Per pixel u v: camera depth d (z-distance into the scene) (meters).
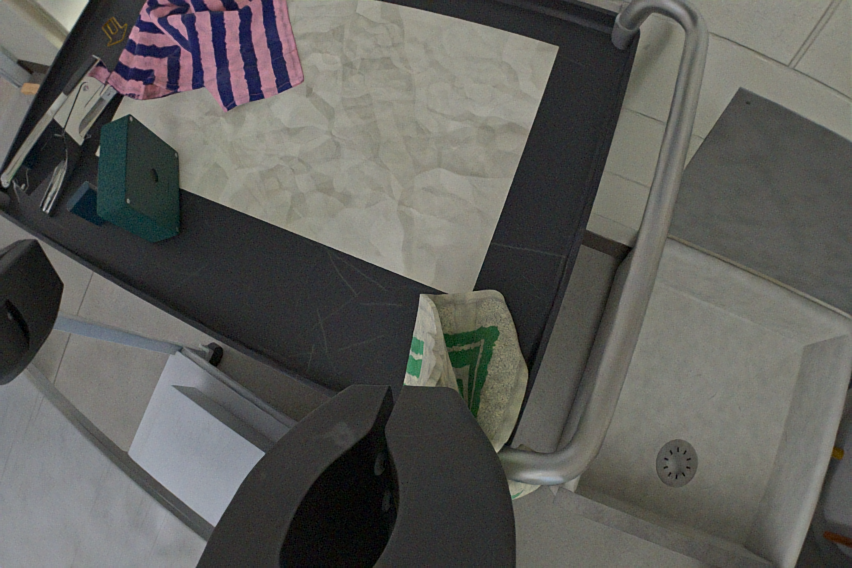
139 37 0.558
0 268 0.387
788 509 0.908
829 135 0.516
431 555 0.094
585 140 0.475
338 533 0.127
